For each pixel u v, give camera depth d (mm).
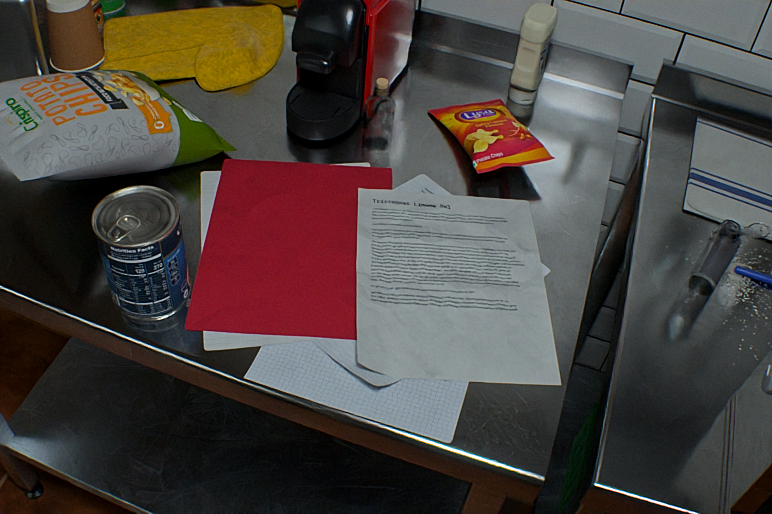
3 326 1806
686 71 1063
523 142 954
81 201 893
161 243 711
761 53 1020
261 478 1337
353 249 865
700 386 737
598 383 1551
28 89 838
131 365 1486
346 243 871
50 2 1032
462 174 975
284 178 944
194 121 915
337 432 735
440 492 1342
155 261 721
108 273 741
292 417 745
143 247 701
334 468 1363
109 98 853
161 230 717
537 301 830
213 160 962
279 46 1160
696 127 1056
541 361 773
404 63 1118
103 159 819
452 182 962
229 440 1387
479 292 830
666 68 1072
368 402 725
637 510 658
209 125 1012
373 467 1370
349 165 971
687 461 675
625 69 1101
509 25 1139
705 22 1020
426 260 858
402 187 948
